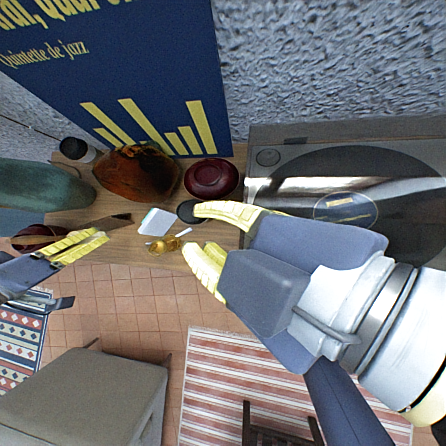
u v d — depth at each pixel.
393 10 0.143
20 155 0.539
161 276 1.239
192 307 1.186
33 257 0.217
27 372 1.446
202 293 1.175
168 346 1.211
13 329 1.491
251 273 0.060
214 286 0.119
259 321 0.054
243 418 0.988
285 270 0.059
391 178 0.229
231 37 0.170
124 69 0.193
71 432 0.705
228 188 0.296
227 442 1.108
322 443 0.891
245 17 0.153
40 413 0.767
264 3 0.143
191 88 0.211
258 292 0.056
